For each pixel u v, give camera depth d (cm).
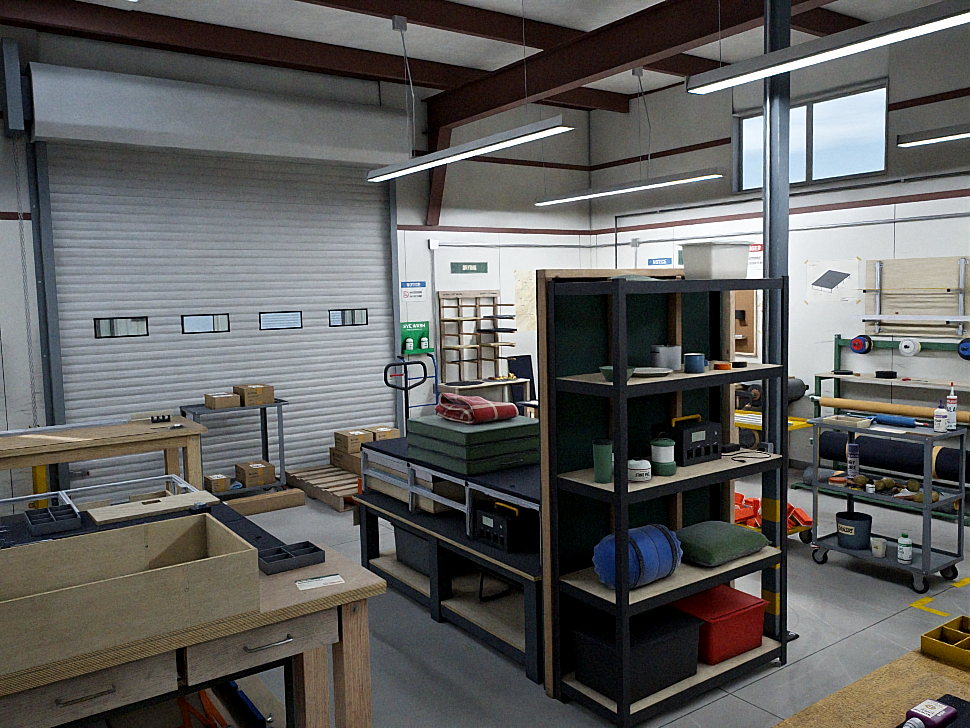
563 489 336.2
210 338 720.3
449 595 435.6
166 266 696.5
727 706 341.0
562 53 663.5
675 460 354.4
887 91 675.0
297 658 280.0
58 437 534.1
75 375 658.1
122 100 634.1
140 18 615.0
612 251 955.6
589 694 333.9
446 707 345.5
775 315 391.5
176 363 703.3
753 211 791.8
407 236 836.5
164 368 698.2
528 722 332.0
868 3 627.1
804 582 479.5
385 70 737.0
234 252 729.2
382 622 435.9
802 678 363.6
